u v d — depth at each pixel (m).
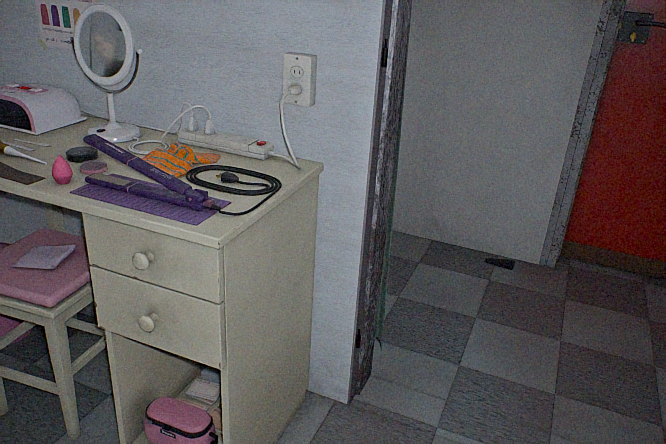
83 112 1.631
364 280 1.558
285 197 1.243
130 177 1.253
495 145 2.428
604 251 2.530
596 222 2.498
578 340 2.067
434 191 2.613
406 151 2.592
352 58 1.303
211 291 1.100
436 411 1.708
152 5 1.452
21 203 1.938
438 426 1.655
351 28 1.278
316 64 1.338
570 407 1.758
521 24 2.215
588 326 2.149
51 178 1.223
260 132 1.471
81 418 1.605
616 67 2.245
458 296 2.281
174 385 1.596
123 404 1.399
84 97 1.654
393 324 2.086
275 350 1.413
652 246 2.446
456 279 2.397
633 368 1.945
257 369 1.337
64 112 1.525
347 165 1.411
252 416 1.370
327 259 1.541
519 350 1.994
